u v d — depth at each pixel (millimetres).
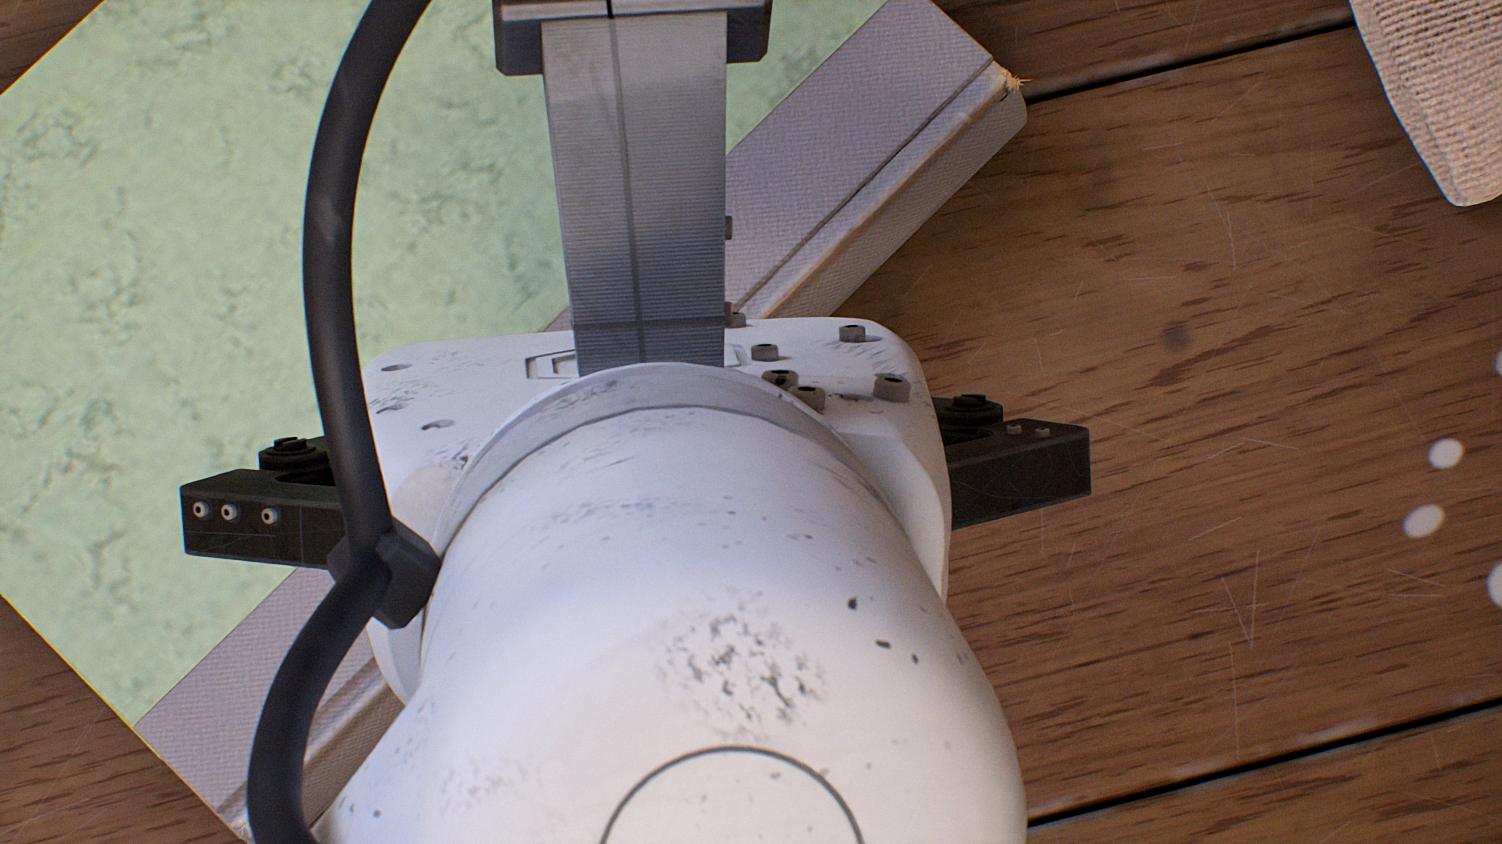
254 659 757
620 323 552
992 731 429
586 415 521
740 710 417
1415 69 808
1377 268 815
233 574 762
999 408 664
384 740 451
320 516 621
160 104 791
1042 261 817
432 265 780
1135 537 799
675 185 547
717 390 531
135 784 787
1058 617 794
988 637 793
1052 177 823
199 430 771
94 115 791
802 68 791
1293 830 780
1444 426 805
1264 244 817
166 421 771
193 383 774
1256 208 820
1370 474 802
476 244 781
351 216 494
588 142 544
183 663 757
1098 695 789
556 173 547
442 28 795
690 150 545
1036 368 810
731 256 780
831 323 647
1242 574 796
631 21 539
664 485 461
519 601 434
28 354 776
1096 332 812
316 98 791
